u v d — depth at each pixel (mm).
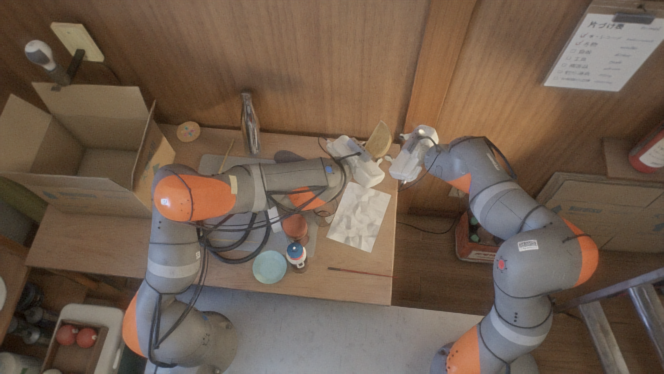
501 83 1475
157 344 1221
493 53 1359
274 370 1599
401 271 2357
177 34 1438
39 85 1502
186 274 1216
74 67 1458
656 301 1746
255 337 1648
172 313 1262
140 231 1669
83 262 1623
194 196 1113
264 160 1782
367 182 1448
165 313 1259
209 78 1624
